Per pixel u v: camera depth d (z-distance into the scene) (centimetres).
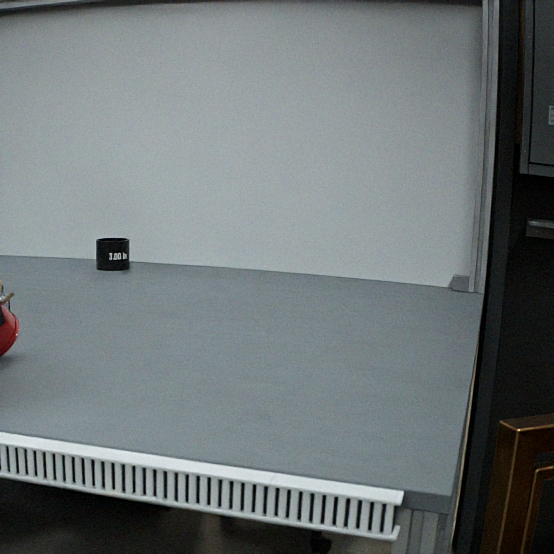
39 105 223.9
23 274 210.1
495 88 179.4
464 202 194.8
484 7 173.6
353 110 196.6
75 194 229.2
